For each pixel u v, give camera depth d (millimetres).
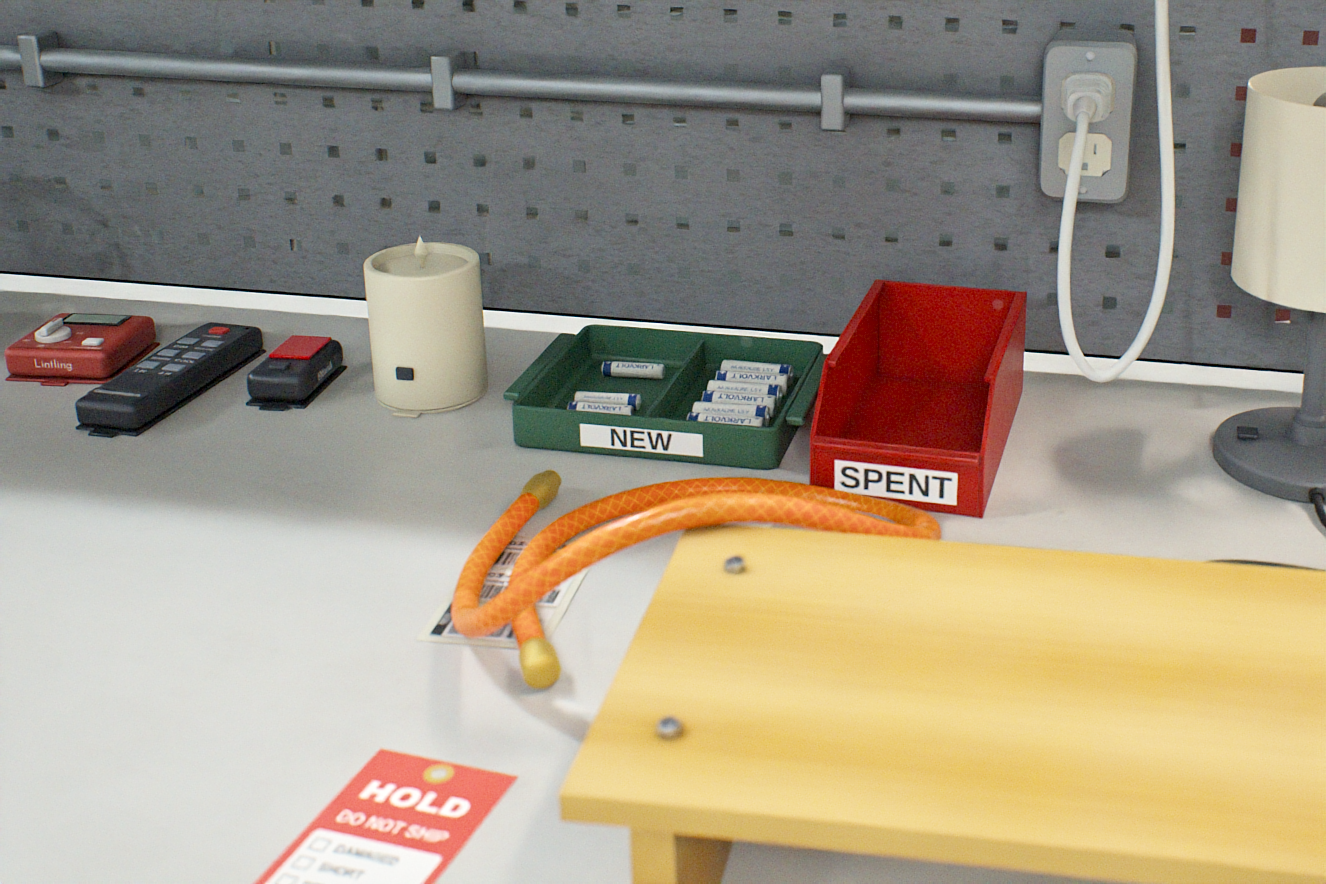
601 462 1057
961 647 669
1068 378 1184
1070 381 1179
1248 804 578
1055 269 1155
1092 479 1035
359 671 837
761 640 674
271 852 710
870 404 1132
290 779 756
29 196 1311
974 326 1151
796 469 1048
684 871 615
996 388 1004
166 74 1225
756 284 1206
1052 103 1070
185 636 869
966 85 1127
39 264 1329
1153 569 728
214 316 1302
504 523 949
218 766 766
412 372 1115
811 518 778
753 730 617
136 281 1316
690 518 756
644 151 1191
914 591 710
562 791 584
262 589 912
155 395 1112
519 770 761
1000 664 658
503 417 1122
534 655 816
